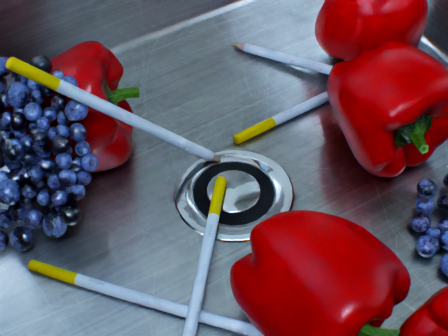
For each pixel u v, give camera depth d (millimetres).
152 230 531
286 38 674
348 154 581
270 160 574
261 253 427
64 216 481
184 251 519
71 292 495
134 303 491
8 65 434
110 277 504
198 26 685
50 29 607
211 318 475
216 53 659
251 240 440
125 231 530
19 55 606
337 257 410
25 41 600
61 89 461
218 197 536
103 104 485
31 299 491
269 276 422
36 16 590
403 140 545
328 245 416
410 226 534
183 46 665
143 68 645
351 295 393
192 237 527
